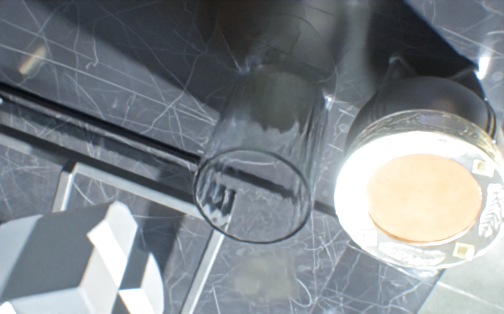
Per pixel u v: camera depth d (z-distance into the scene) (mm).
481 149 419
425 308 1826
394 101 451
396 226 482
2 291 95
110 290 98
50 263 97
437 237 470
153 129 580
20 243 102
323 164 571
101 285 96
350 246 607
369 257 609
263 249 613
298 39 521
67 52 557
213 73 546
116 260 103
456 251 459
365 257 610
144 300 107
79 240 99
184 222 612
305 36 519
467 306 1801
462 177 501
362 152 432
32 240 101
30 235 102
